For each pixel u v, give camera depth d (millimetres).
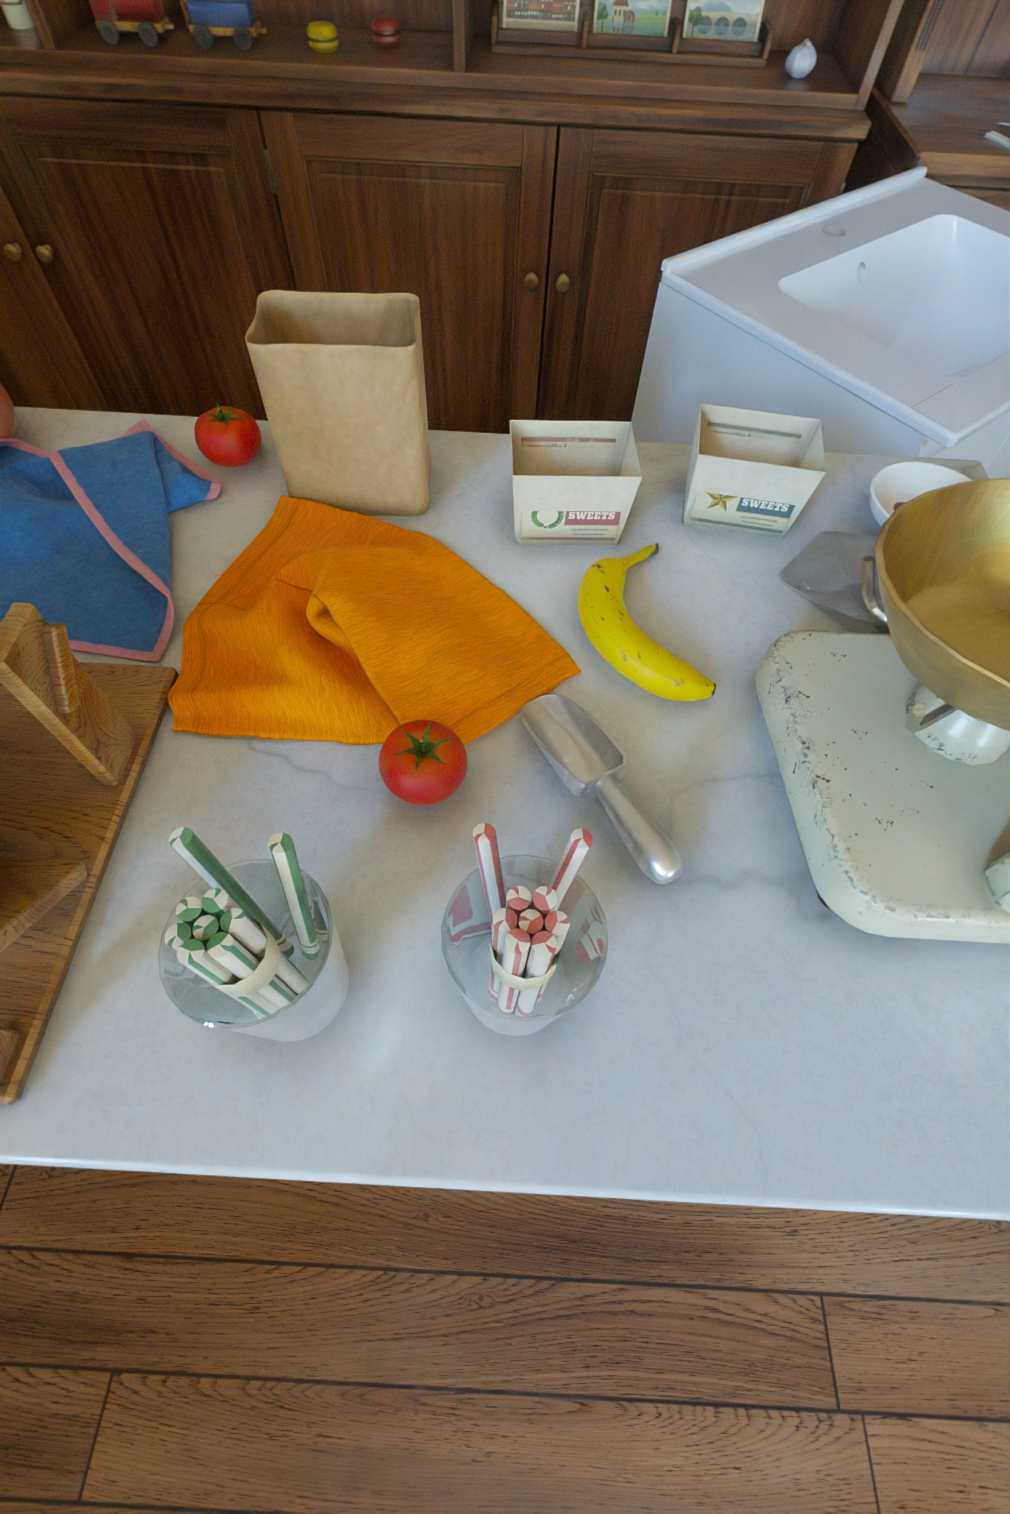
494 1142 360
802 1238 1082
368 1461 935
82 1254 1045
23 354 1639
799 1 1278
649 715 508
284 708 487
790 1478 938
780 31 1312
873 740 442
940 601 417
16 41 1227
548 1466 937
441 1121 364
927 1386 992
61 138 1280
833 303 994
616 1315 1025
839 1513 921
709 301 897
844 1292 1047
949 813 415
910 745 441
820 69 1277
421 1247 1061
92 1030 383
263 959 292
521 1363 993
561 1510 915
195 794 463
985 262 1046
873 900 387
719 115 1198
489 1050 383
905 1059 387
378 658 495
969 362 1059
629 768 483
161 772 471
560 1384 982
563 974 407
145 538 572
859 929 426
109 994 393
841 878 398
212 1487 917
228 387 1685
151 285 1493
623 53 1261
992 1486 939
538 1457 942
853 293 1009
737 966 412
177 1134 358
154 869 434
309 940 371
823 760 433
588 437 586
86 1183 1092
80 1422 947
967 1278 1061
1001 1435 967
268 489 631
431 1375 983
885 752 437
